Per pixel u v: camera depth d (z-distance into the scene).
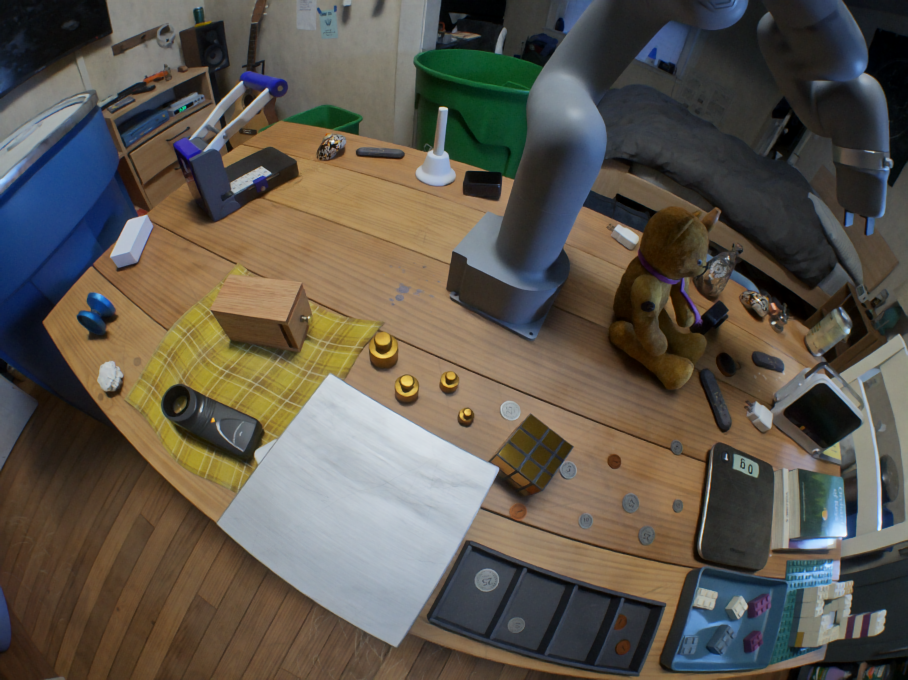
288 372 0.383
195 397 0.307
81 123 0.346
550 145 0.279
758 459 0.353
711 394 0.420
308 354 0.401
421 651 0.685
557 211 0.332
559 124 0.266
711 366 0.464
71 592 0.466
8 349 0.341
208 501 0.281
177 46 1.288
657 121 1.540
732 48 2.401
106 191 0.490
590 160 0.281
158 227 0.502
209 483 0.293
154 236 0.487
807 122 0.216
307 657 0.621
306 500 0.178
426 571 0.163
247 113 0.442
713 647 0.205
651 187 1.616
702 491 0.344
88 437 0.830
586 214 0.645
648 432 0.390
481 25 1.900
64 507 0.642
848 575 0.496
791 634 0.190
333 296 0.456
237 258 0.477
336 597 0.147
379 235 0.536
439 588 0.271
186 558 0.714
